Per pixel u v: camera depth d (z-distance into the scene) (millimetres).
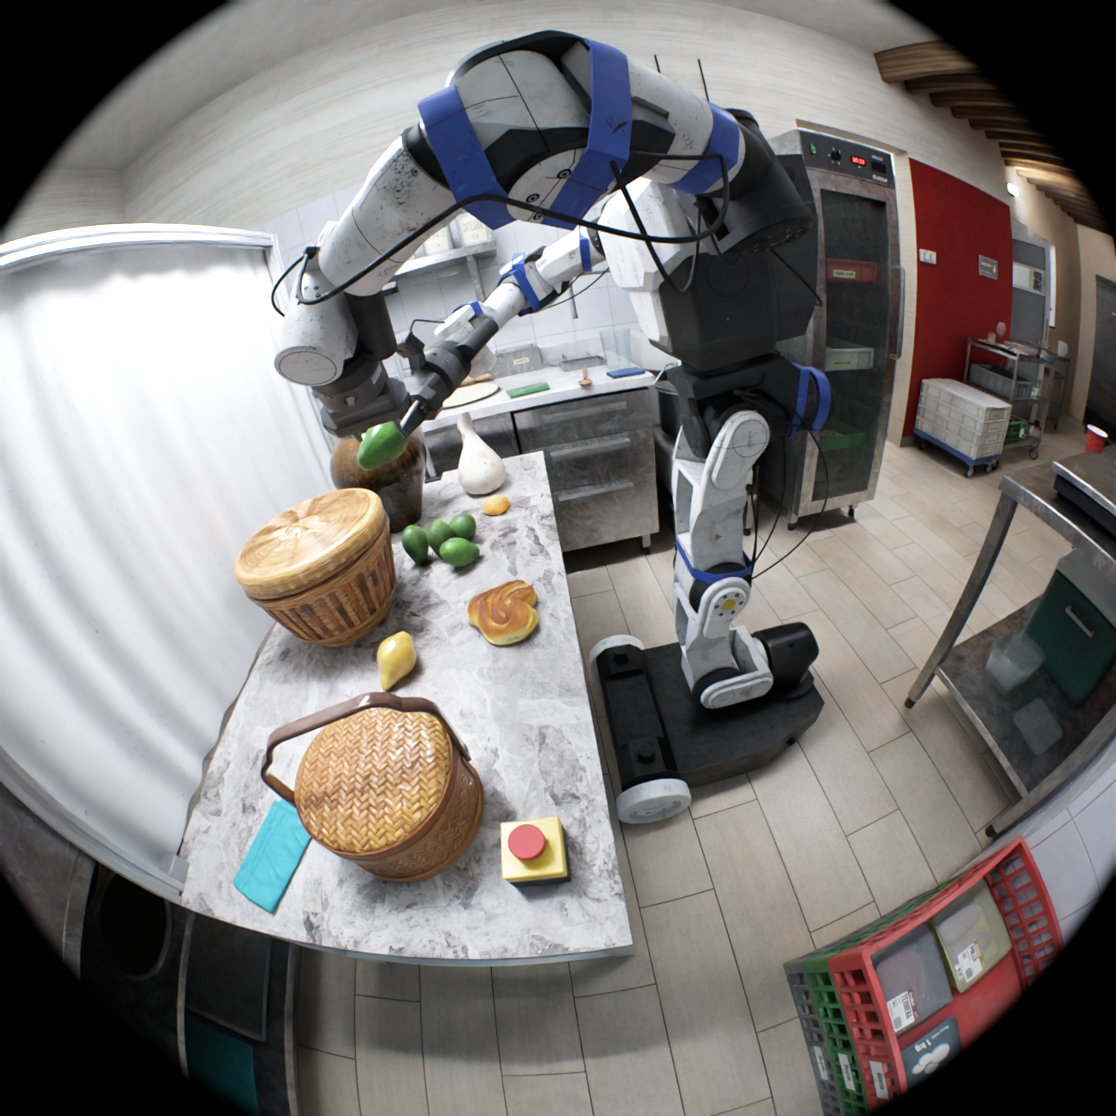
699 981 649
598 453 1668
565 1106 409
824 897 732
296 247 1516
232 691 705
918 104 1041
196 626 643
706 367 576
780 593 1663
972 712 788
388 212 210
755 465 668
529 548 976
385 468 992
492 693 655
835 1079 255
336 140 1242
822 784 992
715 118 202
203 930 611
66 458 371
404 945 345
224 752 596
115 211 974
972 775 812
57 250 228
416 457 1056
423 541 959
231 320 814
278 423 1039
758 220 304
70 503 385
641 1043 541
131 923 376
